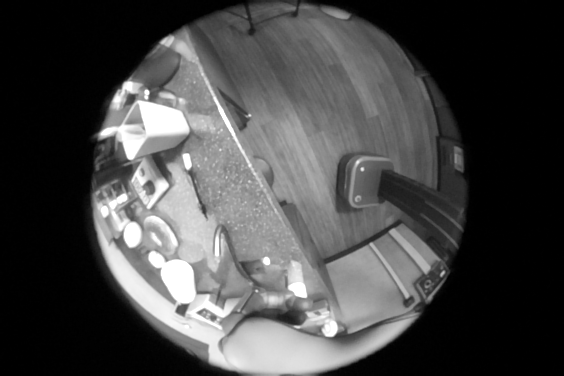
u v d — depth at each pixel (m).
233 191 0.209
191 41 0.113
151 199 0.187
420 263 0.712
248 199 0.214
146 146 0.102
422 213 0.494
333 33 0.648
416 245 0.920
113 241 0.205
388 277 0.877
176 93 0.148
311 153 1.068
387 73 0.766
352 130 0.999
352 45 0.689
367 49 0.682
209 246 0.251
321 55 0.765
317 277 0.300
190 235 0.241
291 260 0.266
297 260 0.267
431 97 0.722
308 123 0.984
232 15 0.509
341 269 1.266
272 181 1.128
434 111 0.814
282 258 0.263
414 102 0.841
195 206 0.217
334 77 0.840
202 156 0.187
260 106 0.931
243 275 0.268
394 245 1.121
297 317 0.080
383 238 1.290
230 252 0.240
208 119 0.169
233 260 0.248
